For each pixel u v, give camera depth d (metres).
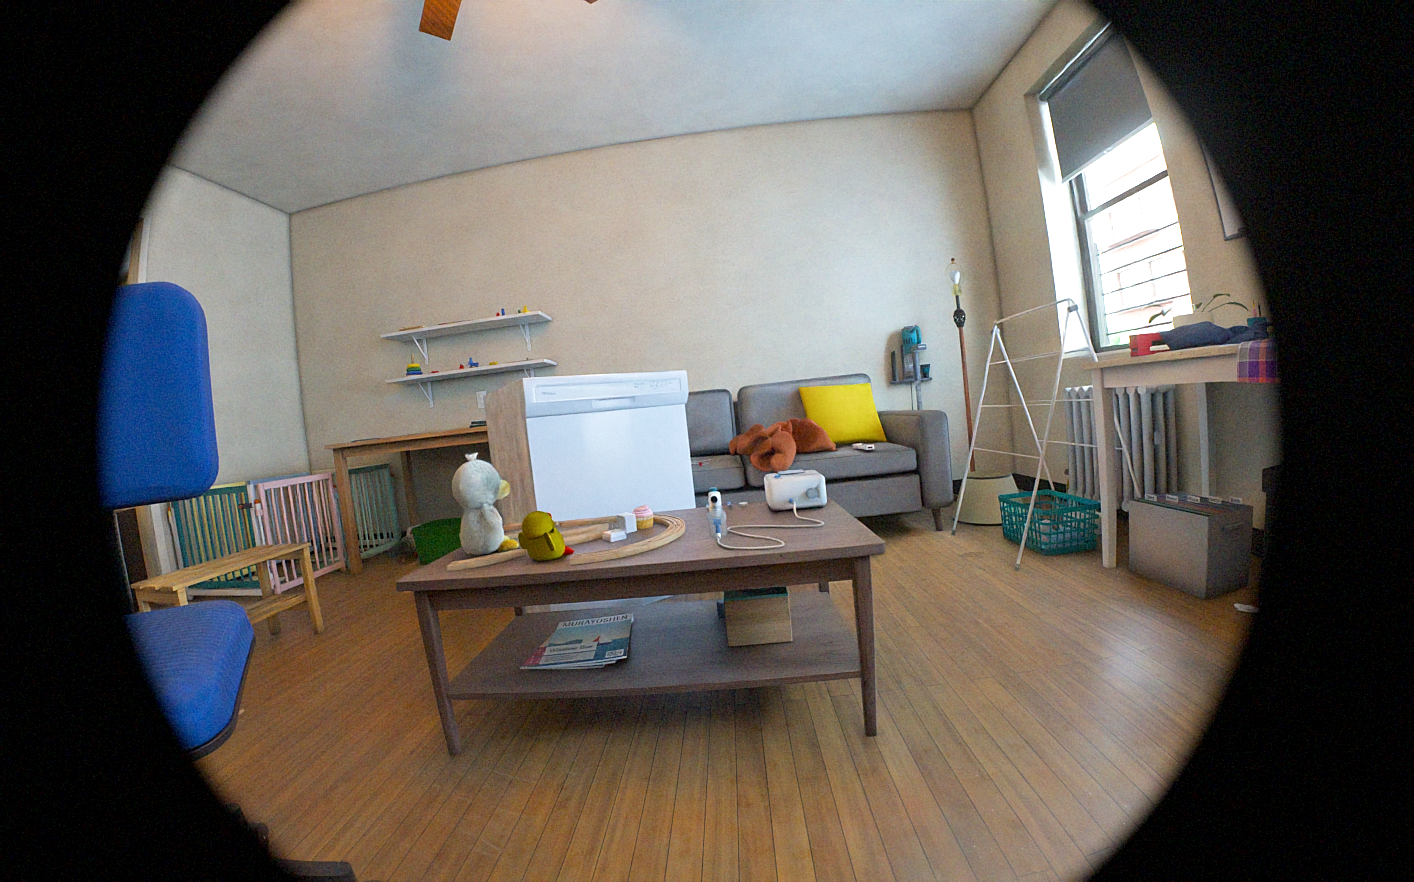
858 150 3.206
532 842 0.808
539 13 2.053
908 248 3.221
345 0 1.708
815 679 1.018
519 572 1.024
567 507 1.700
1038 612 1.451
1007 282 3.076
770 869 0.714
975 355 3.229
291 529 3.338
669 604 1.504
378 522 3.562
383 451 2.769
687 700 1.242
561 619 1.470
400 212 3.429
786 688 1.247
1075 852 0.616
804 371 3.308
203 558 2.570
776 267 3.283
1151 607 1.331
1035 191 2.634
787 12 2.206
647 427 1.870
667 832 0.815
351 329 3.498
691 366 3.354
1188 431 1.814
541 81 2.543
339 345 3.511
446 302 3.440
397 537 3.458
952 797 0.804
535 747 1.094
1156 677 0.999
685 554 1.030
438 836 0.823
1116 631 1.247
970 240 3.190
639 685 1.051
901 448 2.449
